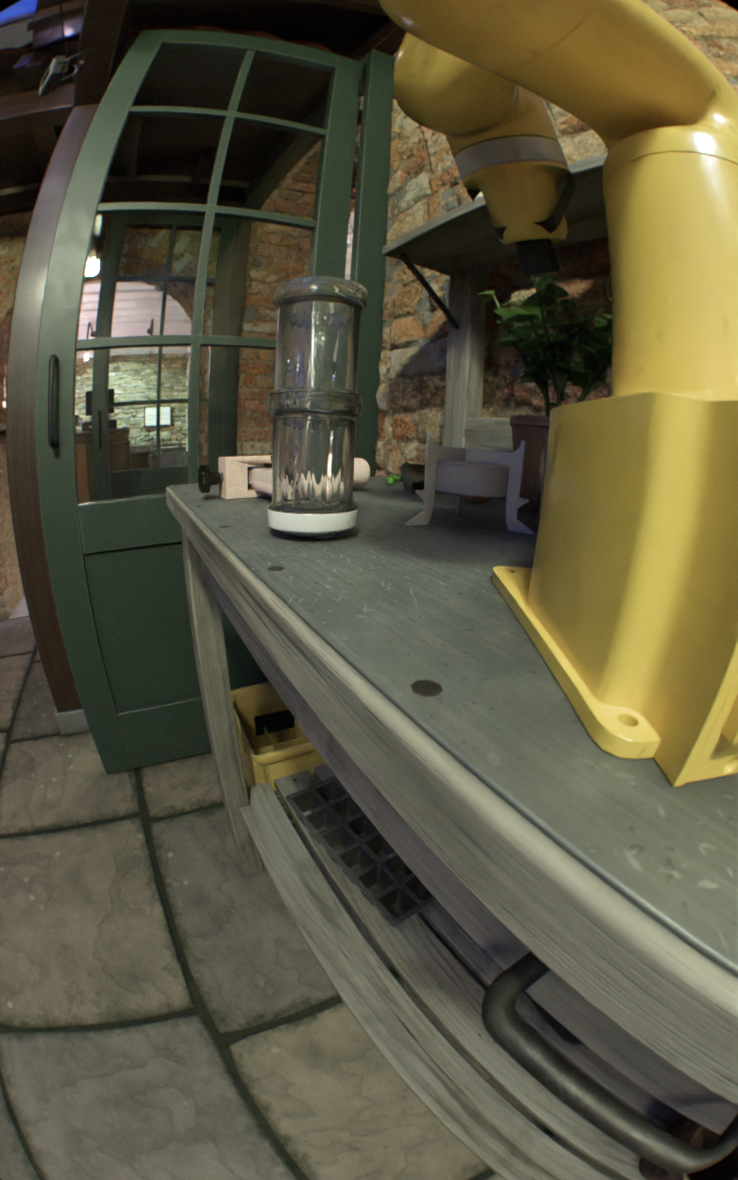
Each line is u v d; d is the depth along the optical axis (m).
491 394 0.767
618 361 0.112
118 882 0.733
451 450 0.303
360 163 0.788
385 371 1.051
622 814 0.062
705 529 0.065
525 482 0.407
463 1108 0.229
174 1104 0.270
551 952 0.055
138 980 0.513
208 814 0.996
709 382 0.081
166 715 1.107
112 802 0.967
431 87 0.108
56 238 0.547
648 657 0.080
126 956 0.558
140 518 0.918
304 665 0.138
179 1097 0.289
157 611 1.022
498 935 0.123
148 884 0.751
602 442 0.090
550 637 0.122
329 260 0.909
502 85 0.098
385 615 0.148
